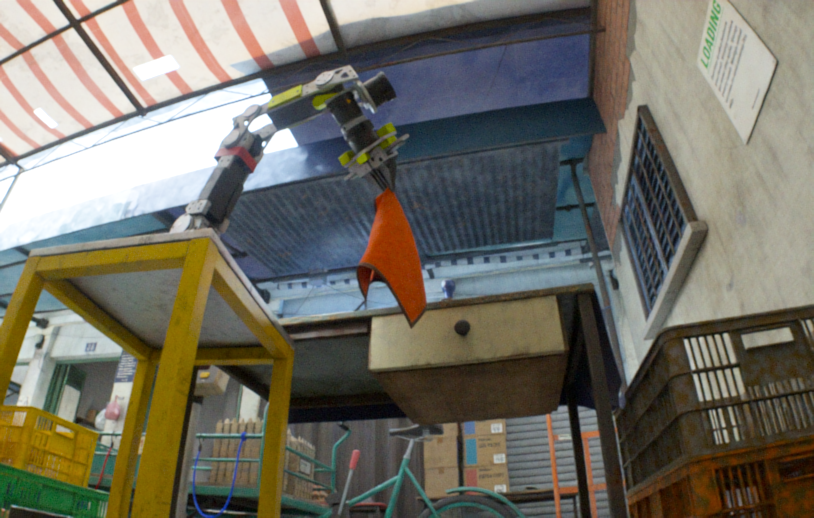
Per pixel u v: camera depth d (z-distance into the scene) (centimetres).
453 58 298.9
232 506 278.3
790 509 61.7
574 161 364.3
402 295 81.1
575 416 121.7
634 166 236.4
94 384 763.3
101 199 387.7
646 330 237.0
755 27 105.7
